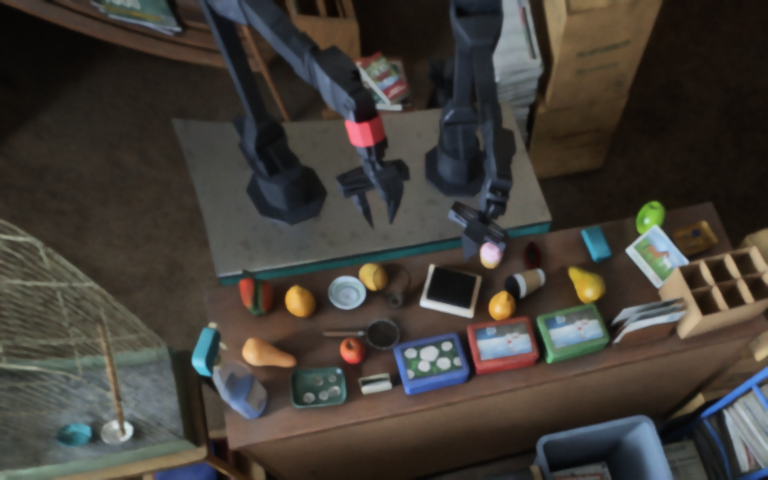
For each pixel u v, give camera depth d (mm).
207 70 2330
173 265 2060
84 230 2058
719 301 1203
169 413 1179
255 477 1629
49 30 2256
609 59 1975
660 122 2546
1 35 2219
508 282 1214
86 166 2134
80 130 2171
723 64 2651
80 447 1027
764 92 2623
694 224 1369
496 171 948
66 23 2062
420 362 1124
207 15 977
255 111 1099
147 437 1158
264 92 2346
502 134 959
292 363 1125
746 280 1239
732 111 2590
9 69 2191
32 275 1982
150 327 1972
